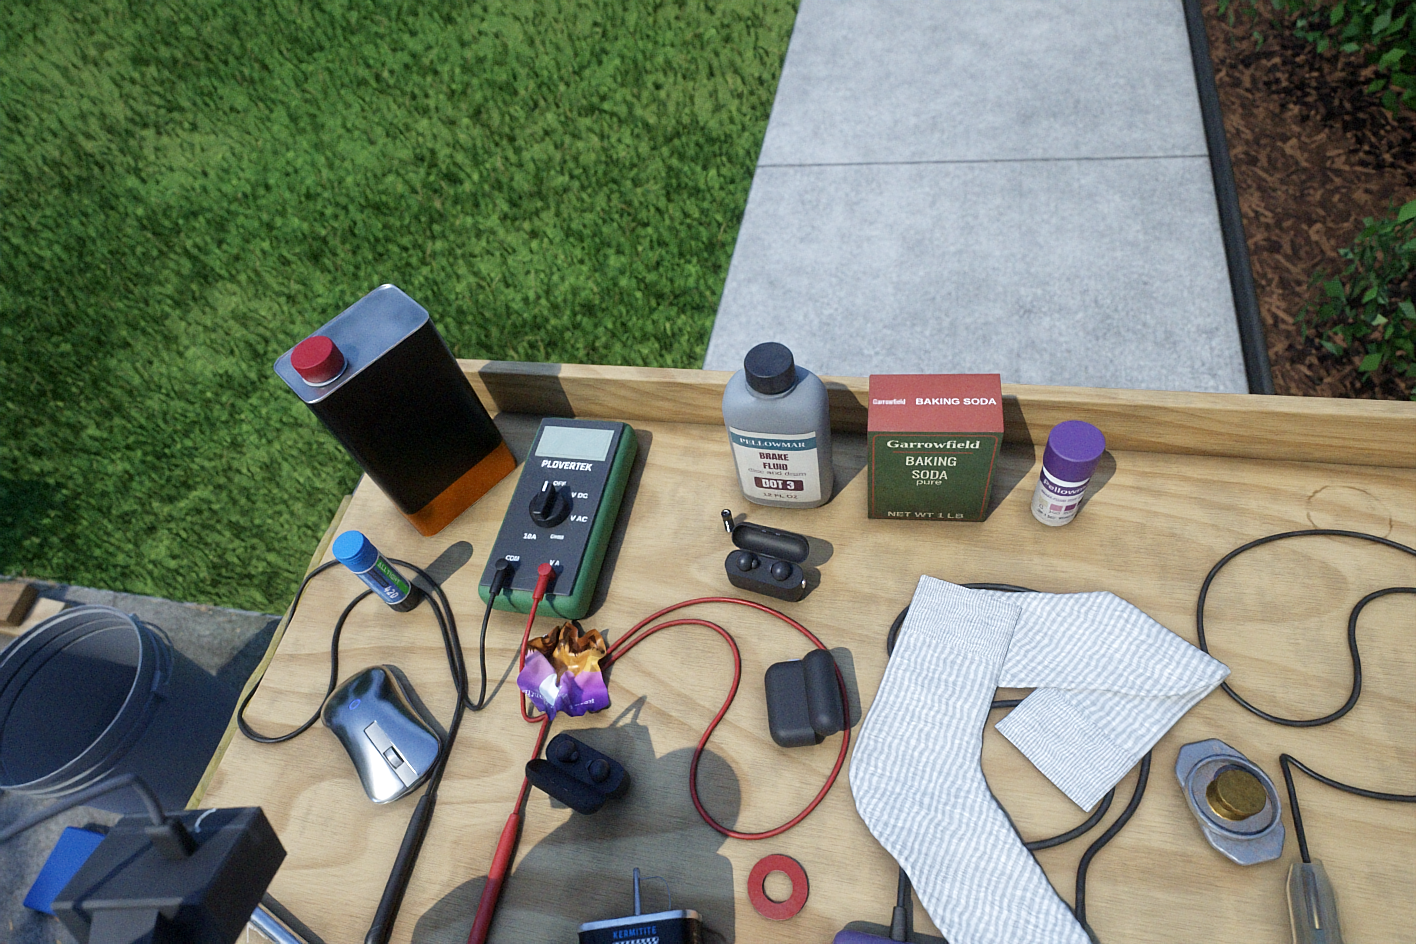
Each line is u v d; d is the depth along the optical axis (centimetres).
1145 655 55.3
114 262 261.2
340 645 69.3
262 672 74.3
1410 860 48.0
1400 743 51.3
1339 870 48.4
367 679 64.7
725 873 54.3
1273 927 47.4
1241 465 63.5
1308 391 159.6
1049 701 55.7
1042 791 53.5
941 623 60.1
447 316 218.2
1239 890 48.7
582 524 66.9
